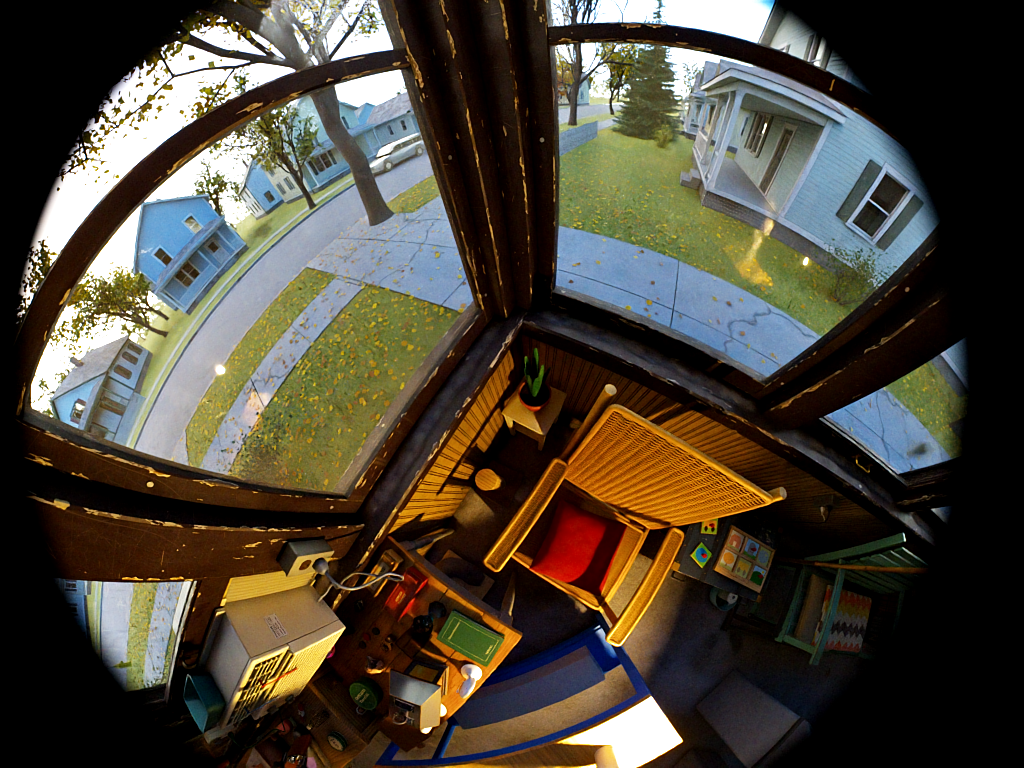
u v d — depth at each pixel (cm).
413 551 78.8
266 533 29.3
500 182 45.7
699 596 83.3
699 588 85.8
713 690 44.7
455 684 43.5
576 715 61.7
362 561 53.3
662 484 56.2
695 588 86.7
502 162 40.7
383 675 45.7
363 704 36.0
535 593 108.1
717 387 57.2
